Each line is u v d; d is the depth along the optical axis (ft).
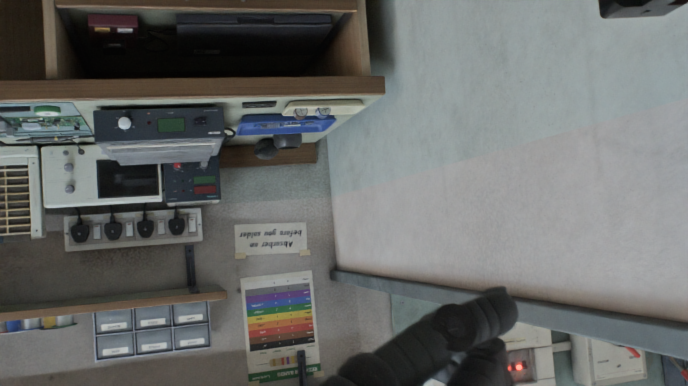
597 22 2.225
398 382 0.653
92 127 4.294
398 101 4.107
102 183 4.831
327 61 4.772
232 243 5.615
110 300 4.790
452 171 3.402
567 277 2.476
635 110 2.072
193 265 5.487
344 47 4.325
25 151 4.695
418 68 3.764
